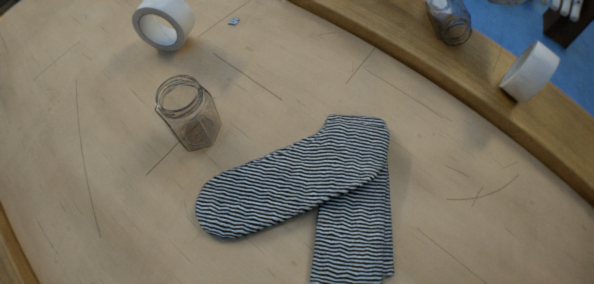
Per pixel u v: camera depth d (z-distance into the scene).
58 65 0.488
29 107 0.439
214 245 0.340
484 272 0.317
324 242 0.329
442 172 0.386
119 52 0.496
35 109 0.437
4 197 0.355
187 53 0.489
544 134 0.384
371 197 0.352
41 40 0.530
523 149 0.403
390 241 0.334
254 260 0.332
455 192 0.371
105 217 0.351
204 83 0.456
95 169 0.384
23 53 0.513
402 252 0.335
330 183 0.347
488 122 0.427
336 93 0.448
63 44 0.518
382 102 0.441
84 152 0.396
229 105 0.436
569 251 0.319
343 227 0.336
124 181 0.376
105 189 0.370
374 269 0.311
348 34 0.514
